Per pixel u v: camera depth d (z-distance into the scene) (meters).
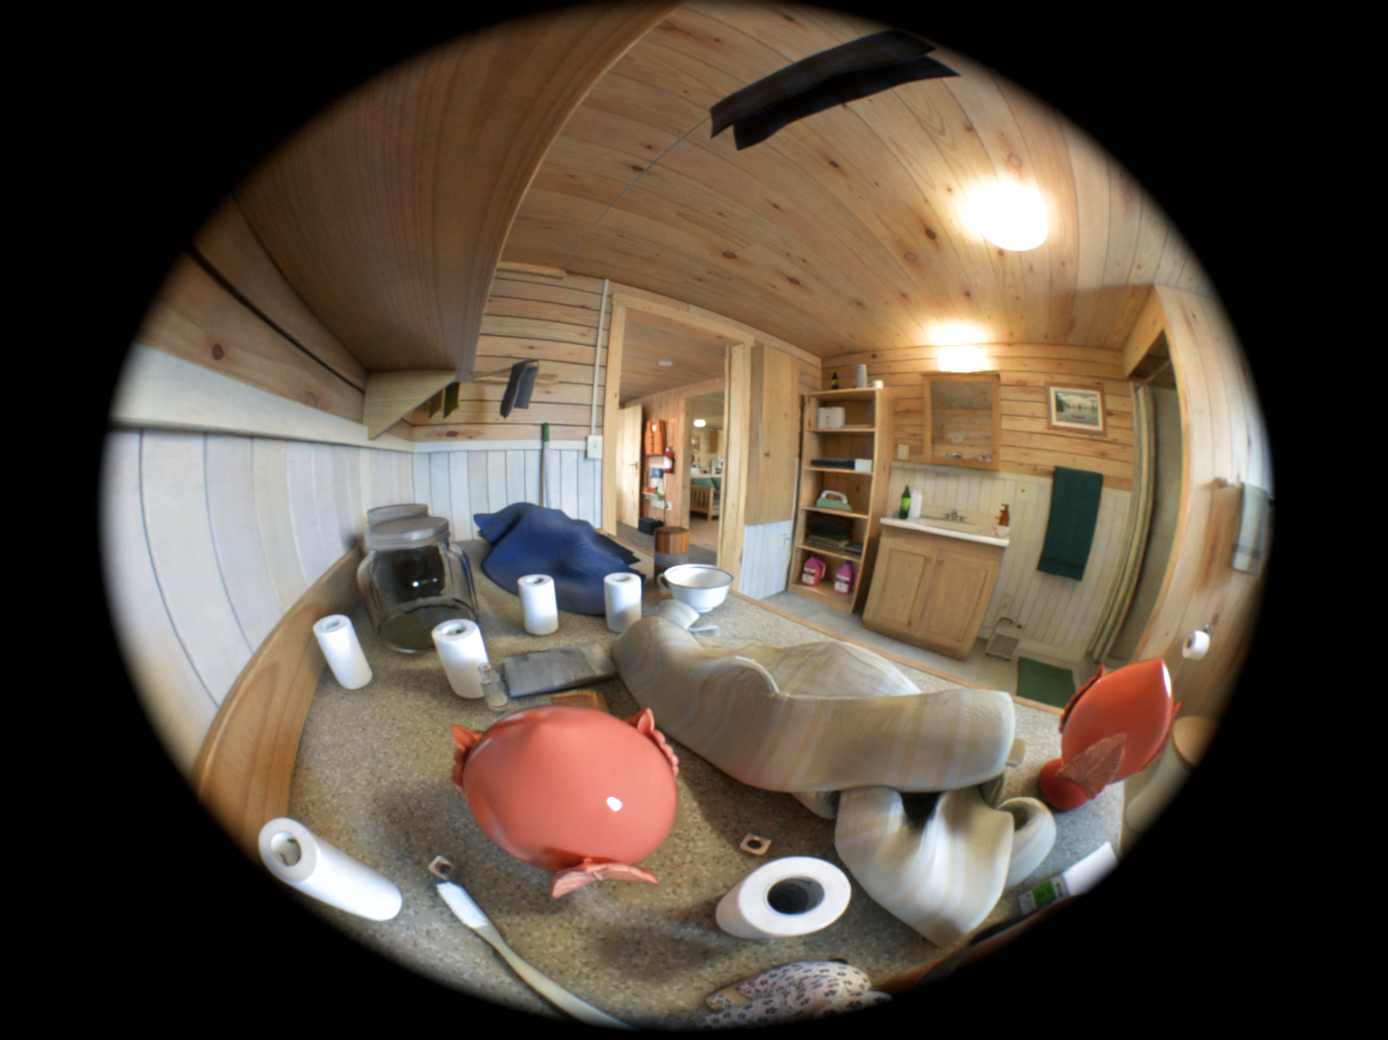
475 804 0.066
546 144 0.076
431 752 0.150
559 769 0.078
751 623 0.427
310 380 0.211
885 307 1.343
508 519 0.622
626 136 0.385
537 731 0.087
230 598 0.078
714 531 4.865
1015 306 0.838
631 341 2.315
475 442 1.164
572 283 1.233
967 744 0.093
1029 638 1.267
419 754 0.143
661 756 0.115
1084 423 0.933
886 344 1.873
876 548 2.165
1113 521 0.828
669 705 0.242
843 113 0.211
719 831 0.124
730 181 0.602
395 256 0.144
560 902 0.057
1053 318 0.744
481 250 0.182
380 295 0.197
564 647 0.316
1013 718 0.087
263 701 0.068
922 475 1.930
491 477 1.246
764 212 0.759
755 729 0.177
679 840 0.117
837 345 2.085
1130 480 0.706
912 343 1.740
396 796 0.094
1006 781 0.098
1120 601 0.665
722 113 0.148
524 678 0.254
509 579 0.527
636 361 2.879
